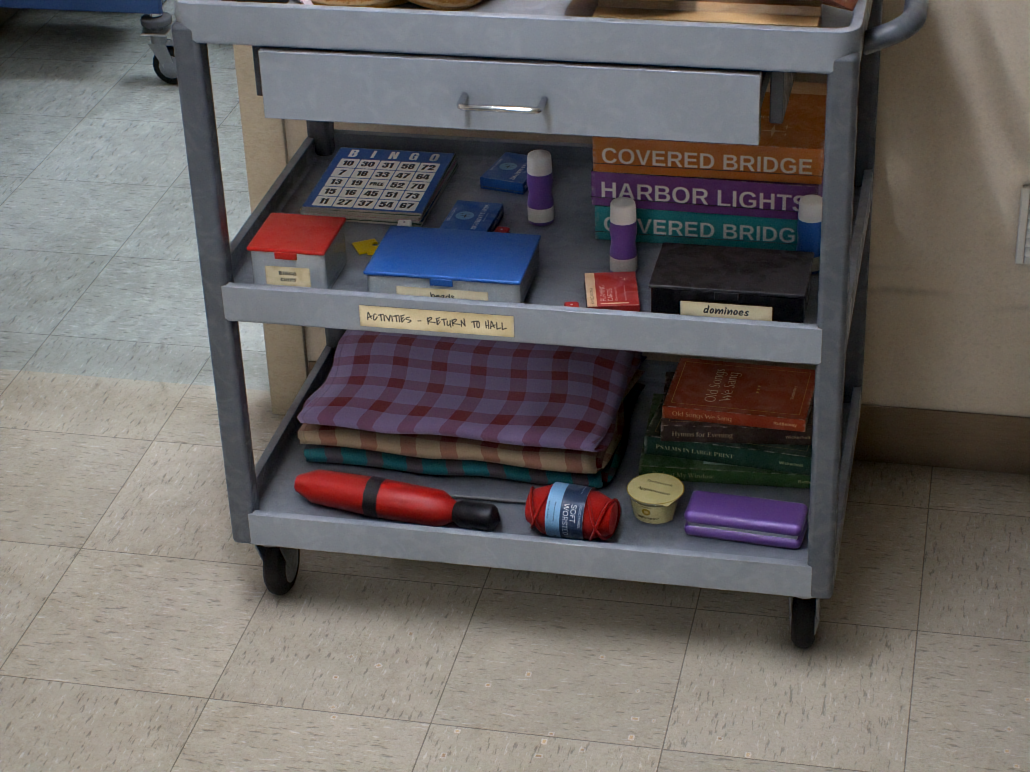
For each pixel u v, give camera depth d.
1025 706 2.810
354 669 2.925
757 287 2.660
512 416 3.012
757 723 2.799
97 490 3.332
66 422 3.511
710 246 2.760
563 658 2.931
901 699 2.831
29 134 4.529
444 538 2.890
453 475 3.057
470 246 2.794
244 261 2.879
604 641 2.960
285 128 3.254
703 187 2.827
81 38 5.000
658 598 3.042
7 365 3.680
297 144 3.263
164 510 3.277
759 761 2.734
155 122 4.561
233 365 2.822
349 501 2.955
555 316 2.681
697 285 2.670
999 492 3.244
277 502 3.012
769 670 2.893
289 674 2.920
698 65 2.474
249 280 2.833
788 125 2.836
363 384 3.101
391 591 3.077
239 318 2.781
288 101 2.605
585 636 2.971
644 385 3.220
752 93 2.475
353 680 2.904
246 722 2.835
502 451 3.006
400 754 2.769
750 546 2.882
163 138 4.487
